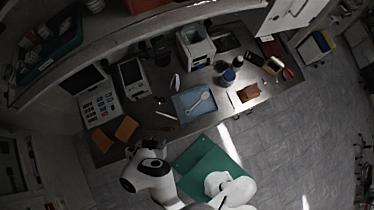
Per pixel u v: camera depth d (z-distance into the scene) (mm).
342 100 1845
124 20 411
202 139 1760
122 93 920
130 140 870
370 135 1705
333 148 1708
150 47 924
